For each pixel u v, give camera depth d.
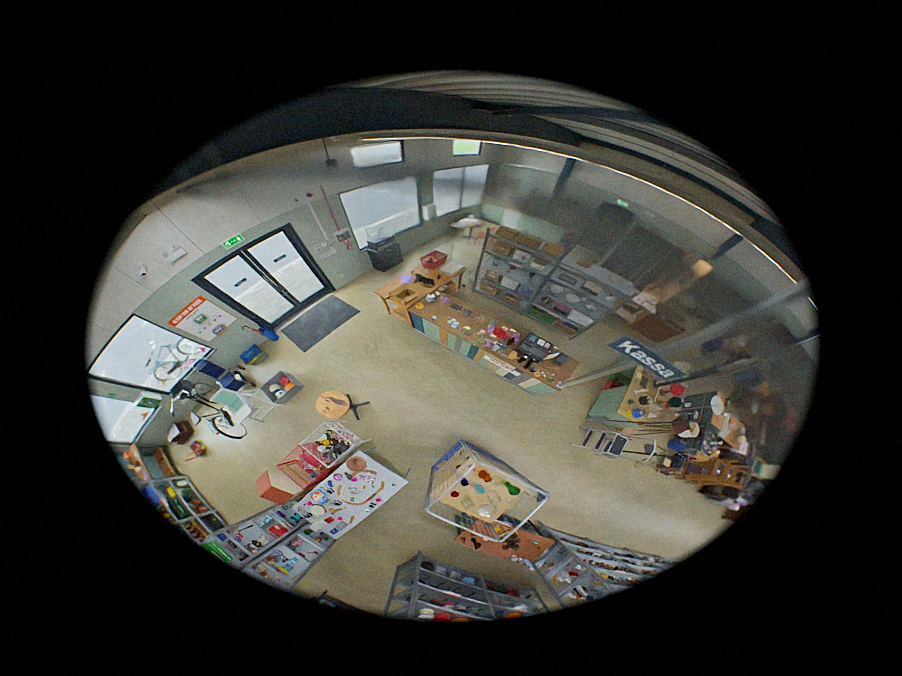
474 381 3.617
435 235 0.059
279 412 3.103
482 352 3.145
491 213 0.050
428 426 3.202
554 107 0.563
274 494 1.707
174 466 2.110
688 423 1.845
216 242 1.805
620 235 0.089
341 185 0.066
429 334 3.811
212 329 2.595
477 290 4.483
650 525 2.101
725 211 0.684
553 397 3.520
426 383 3.560
